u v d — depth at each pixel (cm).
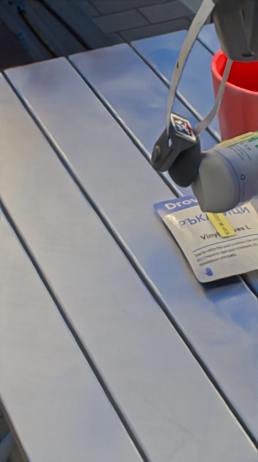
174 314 77.2
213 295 78.8
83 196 89.0
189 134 63.5
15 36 175.6
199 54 108.5
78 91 102.7
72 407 70.0
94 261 82.1
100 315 77.2
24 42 191.1
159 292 79.1
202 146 94.9
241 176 65.2
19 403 70.3
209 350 74.2
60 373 72.5
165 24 258.2
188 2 267.8
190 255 80.9
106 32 255.1
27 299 78.6
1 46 165.6
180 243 82.2
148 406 70.0
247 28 50.1
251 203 88.0
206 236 81.9
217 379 72.0
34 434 68.2
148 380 71.9
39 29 195.1
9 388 71.4
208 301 78.3
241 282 80.0
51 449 67.2
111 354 73.9
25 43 190.6
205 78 104.6
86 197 90.0
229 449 67.1
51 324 76.4
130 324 76.4
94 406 70.1
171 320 77.4
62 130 97.1
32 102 101.1
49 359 73.6
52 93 102.5
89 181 90.7
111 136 96.3
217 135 96.4
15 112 99.7
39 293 79.1
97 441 67.7
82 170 92.0
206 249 80.9
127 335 75.5
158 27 257.0
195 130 64.2
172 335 75.4
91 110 99.9
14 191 89.6
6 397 70.8
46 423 68.9
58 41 191.3
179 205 85.8
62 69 106.2
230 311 77.4
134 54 108.6
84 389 71.3
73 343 74.8
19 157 93.7
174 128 62.6
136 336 75.4
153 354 73.9
